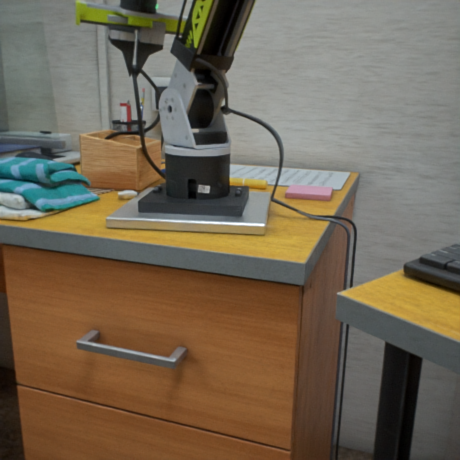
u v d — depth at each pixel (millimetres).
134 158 865
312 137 1166
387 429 532
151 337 643
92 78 1312
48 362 712
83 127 1357
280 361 591
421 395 1234
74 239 626
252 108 1194
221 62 669
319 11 1094
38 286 684
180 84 674
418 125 1086
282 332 581
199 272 597
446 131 1071
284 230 657
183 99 674
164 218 646
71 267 657
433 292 463
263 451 630
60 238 633
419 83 1065
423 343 396
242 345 602
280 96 1166
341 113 1132
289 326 576
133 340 654
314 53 1119
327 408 1026
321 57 1116
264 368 600
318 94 1138
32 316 701
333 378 1091
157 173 983
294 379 592
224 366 618
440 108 1064
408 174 1117
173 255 585
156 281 620
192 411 651
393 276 501
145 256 598
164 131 712
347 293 457
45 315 692
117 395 686
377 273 1195
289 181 991
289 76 1149
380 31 1065
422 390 1230
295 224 687
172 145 717
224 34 667
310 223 694
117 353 621
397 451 527
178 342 631
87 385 699
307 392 703
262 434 625
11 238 659
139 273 625
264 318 584
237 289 586
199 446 661
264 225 628
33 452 769
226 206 659
